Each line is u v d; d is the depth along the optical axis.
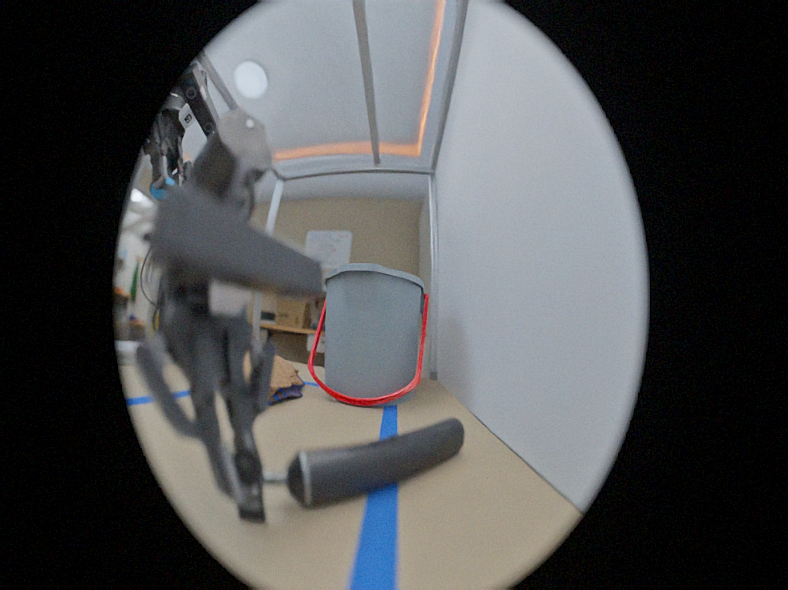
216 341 0.112
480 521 0.109
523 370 0.216
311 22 0.754
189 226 0.053
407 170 0.914
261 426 0.240
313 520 0.111
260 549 0.070
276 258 0.106
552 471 0.123
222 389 0.117
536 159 0.178
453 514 0.123
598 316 0.102
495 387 0.289
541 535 0.071
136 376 0.179
